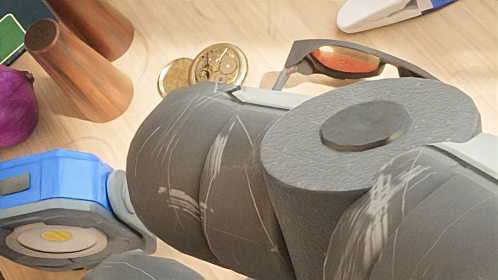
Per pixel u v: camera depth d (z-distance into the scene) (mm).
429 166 60
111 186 488
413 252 55
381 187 61
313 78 583
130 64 635
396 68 567
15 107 604
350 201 62
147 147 83
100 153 613
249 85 597
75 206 467
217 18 627
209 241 80
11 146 640
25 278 593
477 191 56
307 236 67
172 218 82
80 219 477
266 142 72
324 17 599
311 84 582
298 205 65
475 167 59
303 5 609
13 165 479
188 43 627
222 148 77
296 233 68
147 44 638
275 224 72
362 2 570
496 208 53
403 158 62
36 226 481
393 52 572
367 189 62
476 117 67
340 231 62
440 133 66
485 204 54
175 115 83
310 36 597
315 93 579
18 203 468
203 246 82
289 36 602
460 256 52
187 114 82
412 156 62
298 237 68
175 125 82
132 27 644
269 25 611
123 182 503
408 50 569
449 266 52
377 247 59
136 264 112
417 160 61
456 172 59
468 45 557
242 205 74
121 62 639
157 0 651
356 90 77
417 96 73
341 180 63
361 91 76
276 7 615
